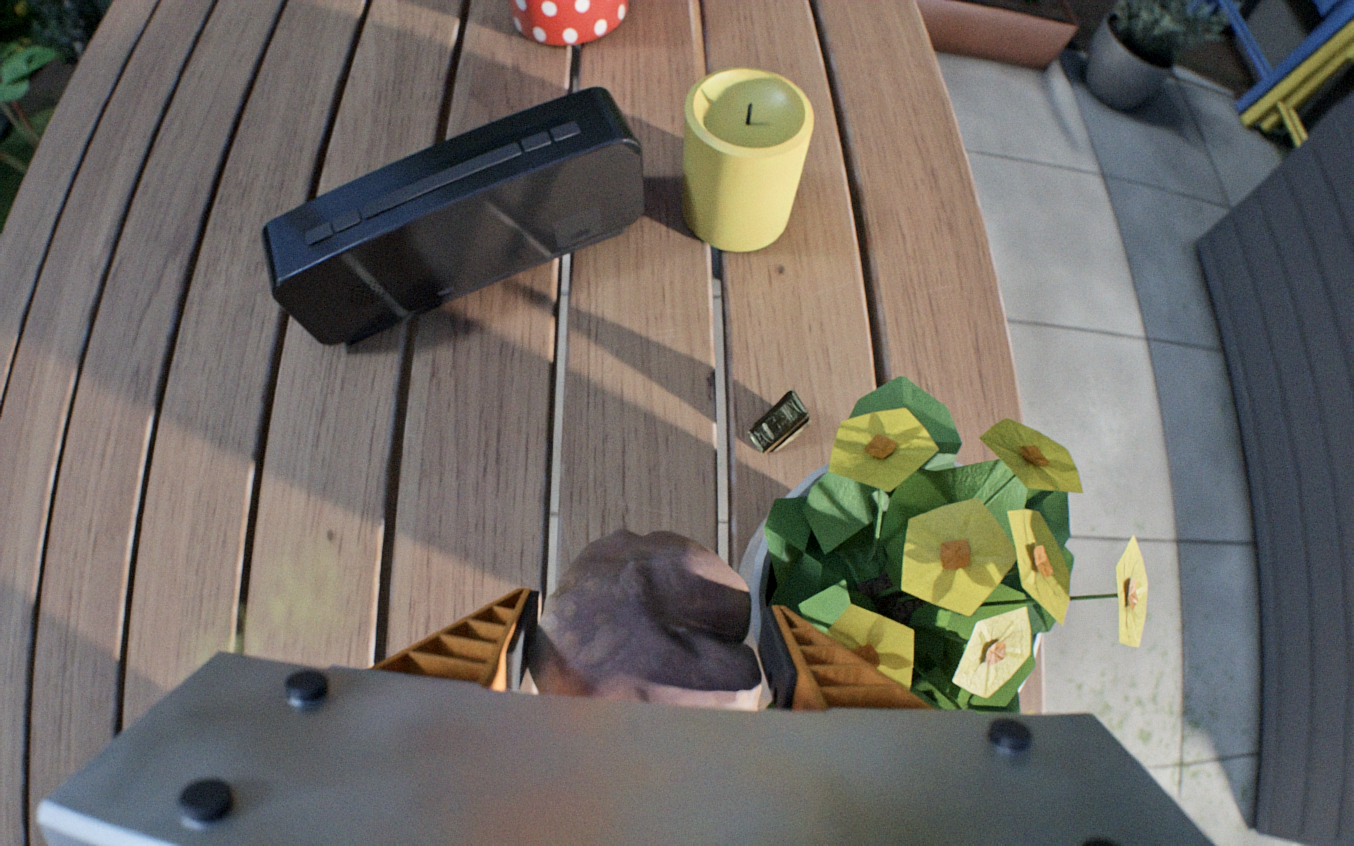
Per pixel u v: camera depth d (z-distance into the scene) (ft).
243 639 1.112
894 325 1.071
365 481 1.114
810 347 1.078
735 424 1.064
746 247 1.109
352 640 1.056
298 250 0.947
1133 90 3.478
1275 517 2.789
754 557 0.723
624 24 1.293
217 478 1.151
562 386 3.727
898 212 1.118
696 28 3.127
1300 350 2.539
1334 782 2.054
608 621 0.459
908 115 1.166
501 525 1.070
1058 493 0.616
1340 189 2.033
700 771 0.240
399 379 1.156
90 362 1.259
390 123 1.295
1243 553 3.020
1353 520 2.167
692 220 1.111
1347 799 1.934
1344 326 2.175
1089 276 3.525
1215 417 3.220
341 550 1.092
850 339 1.074
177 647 1.089
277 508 1.123
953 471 0.572
